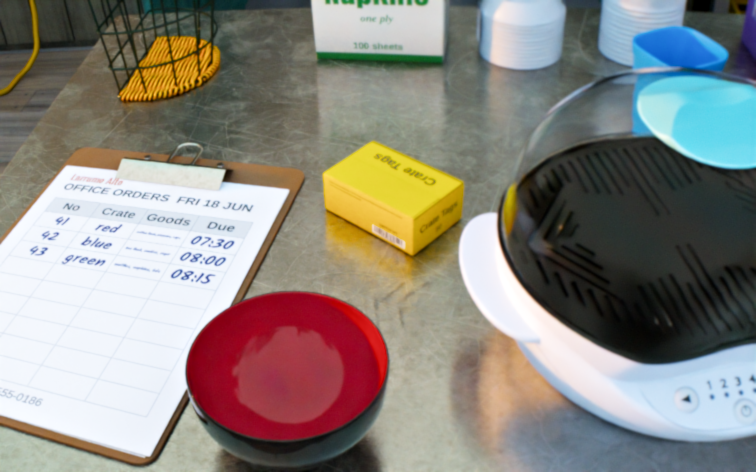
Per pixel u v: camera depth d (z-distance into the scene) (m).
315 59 0.847
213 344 0.503
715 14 0.765
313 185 0.685
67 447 0.533
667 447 0.427
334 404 0.487
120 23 1.019
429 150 0.688
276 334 0.515
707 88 0.390
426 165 0.615
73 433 0.535
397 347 0.534
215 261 0.633
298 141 0.739
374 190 0.605
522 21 0.725
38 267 0.674
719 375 0.380
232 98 0.821
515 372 0.496
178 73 0.874
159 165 0.733
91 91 0.895
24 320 0.629
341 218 0.645
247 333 0.514
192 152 0.761
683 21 0.766
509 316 0.444
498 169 0.649
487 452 0.458
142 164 0.741
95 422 0.538
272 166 0.713
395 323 0.550
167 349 0.574
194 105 0.826
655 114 0.382
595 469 0.430
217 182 0.702
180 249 0.652
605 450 0.437
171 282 0.625
